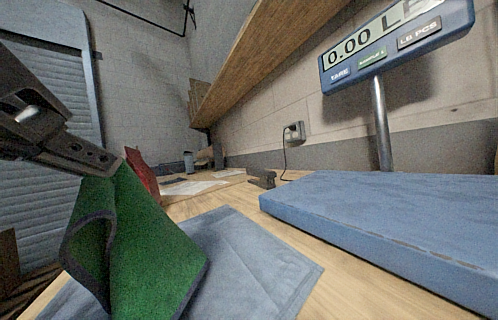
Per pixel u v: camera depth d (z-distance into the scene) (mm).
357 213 140
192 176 1031
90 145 88
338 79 342
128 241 89
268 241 165
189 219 259
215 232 201
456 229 101
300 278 113
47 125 62
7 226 1125
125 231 90
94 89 1494
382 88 299
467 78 281
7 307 811
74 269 70
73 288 134
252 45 539
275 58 633
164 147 1968
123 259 84
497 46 253
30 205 1199
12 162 1170
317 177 321
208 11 1402
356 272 113
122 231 90
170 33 2147
